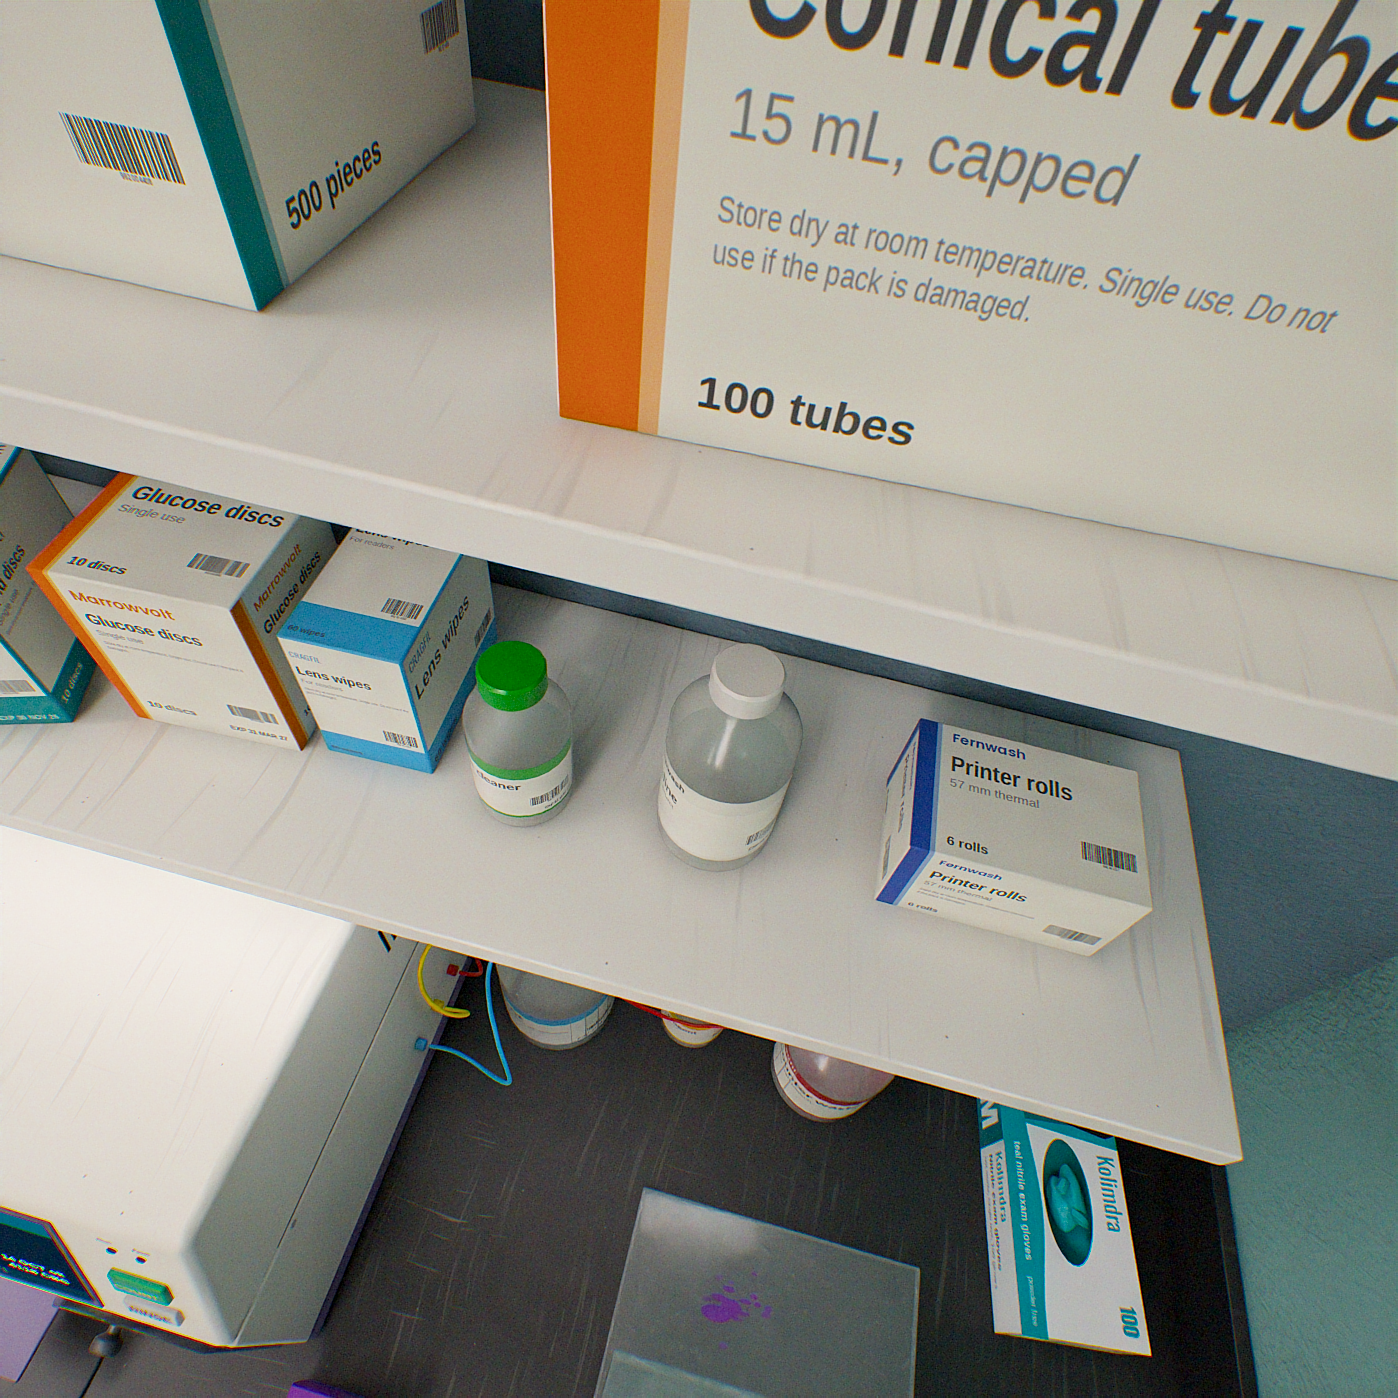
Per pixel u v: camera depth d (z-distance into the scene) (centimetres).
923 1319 83.4
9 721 50.5
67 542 42.9
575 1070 94.3
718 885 48.9
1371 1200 68.9
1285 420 18.3
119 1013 56.4
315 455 20.0
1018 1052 44.8
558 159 16.9
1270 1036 84.9
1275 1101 82.1
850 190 16.3
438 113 29.9
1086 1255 84.6
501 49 35.5
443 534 20.7
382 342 23.2
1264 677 18.5
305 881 46.7
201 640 43.9
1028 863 43.8
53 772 49.2
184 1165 51.5
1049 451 19.9
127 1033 55.7
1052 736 58.2
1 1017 55.5
